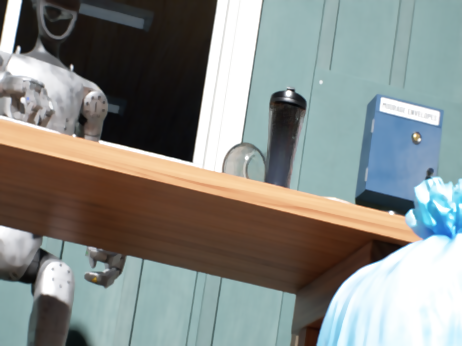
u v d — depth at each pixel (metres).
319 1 4.429
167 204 2.656
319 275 3.028
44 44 3.487
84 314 4.141
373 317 2.052
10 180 2.730
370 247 2.587
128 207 2.752
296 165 4.326
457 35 4.487
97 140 3.566
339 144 4.340
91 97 3.507
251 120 4.327
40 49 3.484
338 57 4.408
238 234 2.789
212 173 2.507
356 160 4.341
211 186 2.503
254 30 4.342
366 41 4.433
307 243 2.740
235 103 4.293
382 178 4.207
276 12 4.399
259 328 4.222
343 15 4.435
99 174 2.531
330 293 2.872
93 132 3.548
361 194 4.249
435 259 2.058
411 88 4.432
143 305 4.175
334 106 4.358
